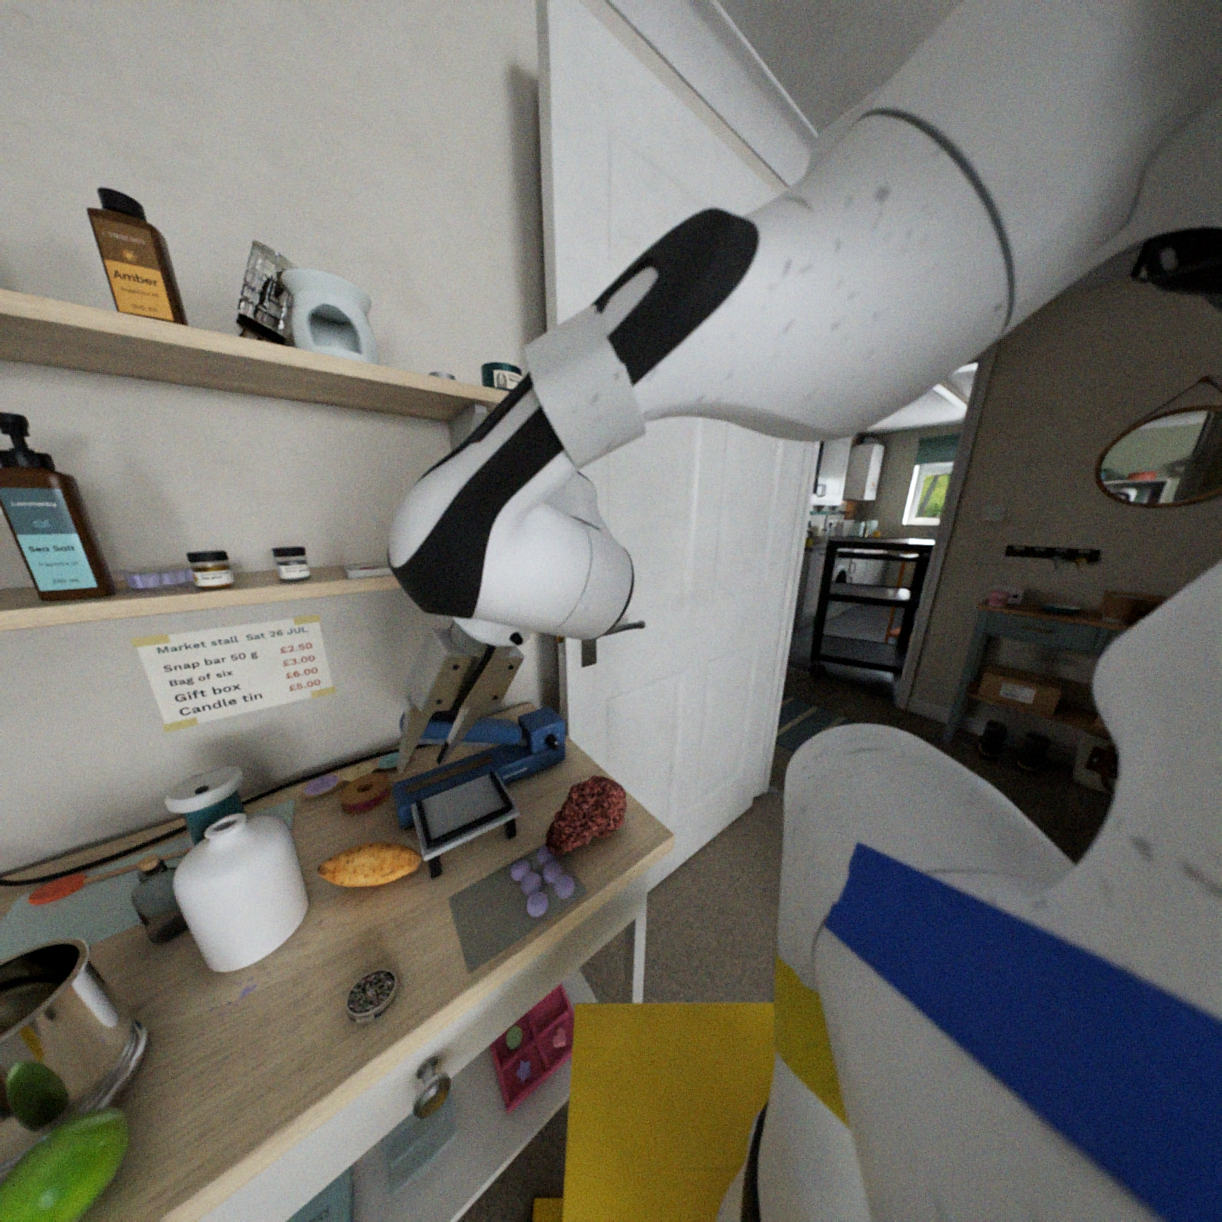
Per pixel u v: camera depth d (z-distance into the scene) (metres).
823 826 0.170
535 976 0.448
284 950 0.407
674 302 0.138
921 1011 0.100
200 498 0.533
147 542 0.512
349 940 0.416
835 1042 0.123
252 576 0.537
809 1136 0.164
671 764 1.160
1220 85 0.104
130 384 0.475
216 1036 0.340
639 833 0.556
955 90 0.116
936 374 0.159
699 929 1.133
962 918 0.104
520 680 0.926
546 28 0.544
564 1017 0.790
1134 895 0.081
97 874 0.489
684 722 1.145
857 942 0.126
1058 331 1.691
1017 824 0.144
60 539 0.382
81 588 0.397
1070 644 1.645
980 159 0.116
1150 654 0.105
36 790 0.501
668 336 0.143
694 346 0.146
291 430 0.575
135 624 0.522
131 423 0.482
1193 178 0.116
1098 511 1.682
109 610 0.390
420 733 0.400
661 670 1.021
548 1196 0.691
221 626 0.576
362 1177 0.606
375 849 0.475
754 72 0.881
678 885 1.266
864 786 0.171
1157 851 0.083
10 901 0.457
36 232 0.414
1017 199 0.118
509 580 0.223
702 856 1.372
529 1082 0.705
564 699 0.854
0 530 0.441
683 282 0.136
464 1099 0.687
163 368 0.442
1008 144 0.113
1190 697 0.092
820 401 0.163
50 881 0.481
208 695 0.582
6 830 0.493
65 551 0.385
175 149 0.457
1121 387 1.585
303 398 0.559
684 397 0.160
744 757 1.453
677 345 0.145
